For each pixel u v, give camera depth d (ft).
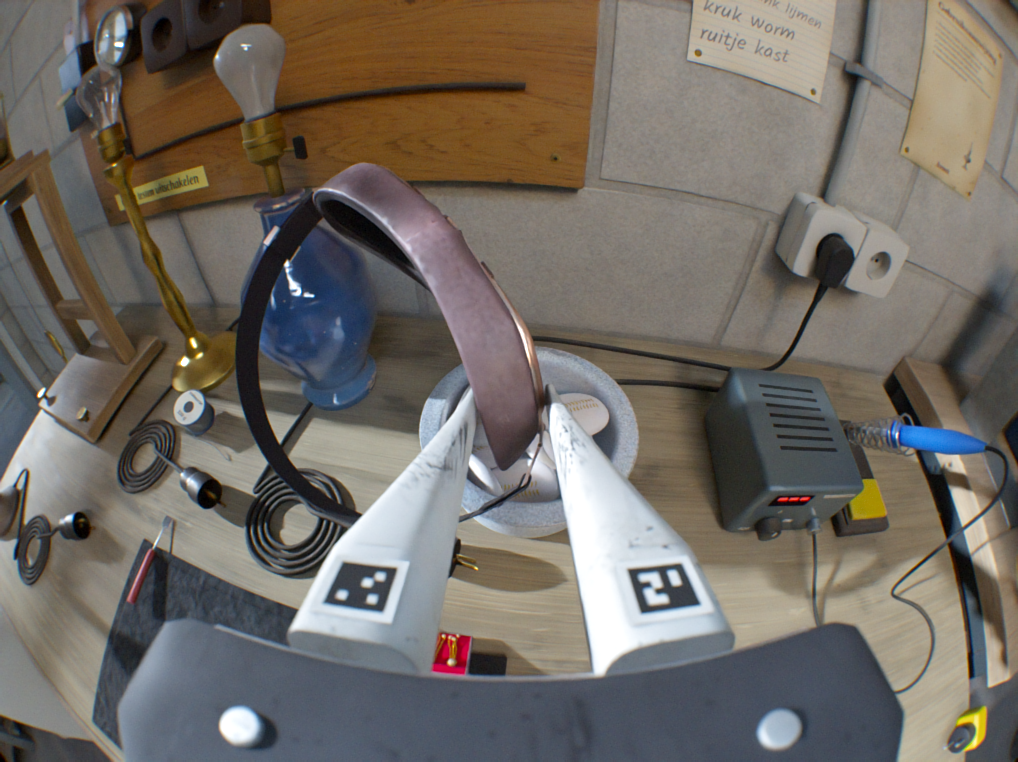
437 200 1.328
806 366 1.570
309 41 0.841
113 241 1.520
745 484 0.946
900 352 1.417
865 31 0.553
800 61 0.736
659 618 0.166
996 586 0.503
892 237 0.923
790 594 0.871
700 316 1.530
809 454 0.890
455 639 0.809
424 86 0.947
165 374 1.458
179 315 1.268
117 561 0.810
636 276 1.449
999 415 0.836
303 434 1.275
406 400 1.400
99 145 0.666
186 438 1.219
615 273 1.455
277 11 0.743
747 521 0.951
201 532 0.967
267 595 0.869
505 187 1.267
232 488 1.097
